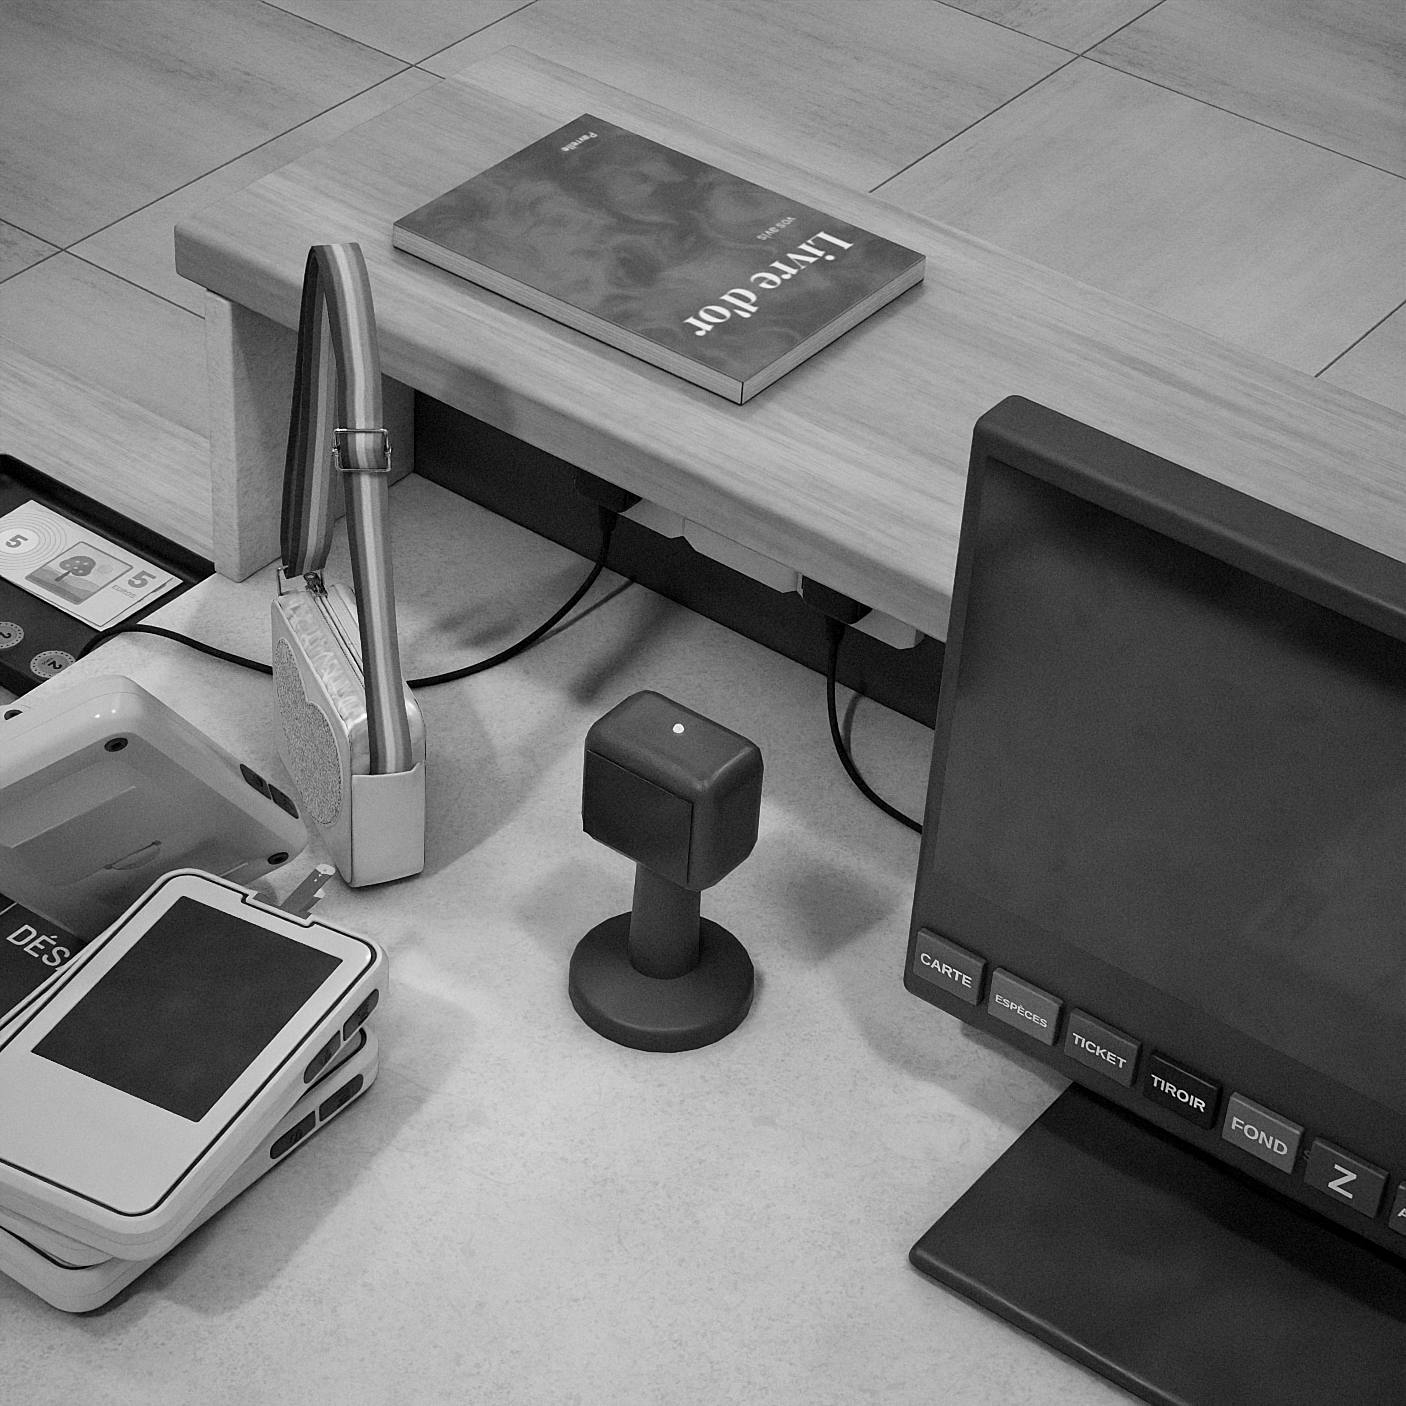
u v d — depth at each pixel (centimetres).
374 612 149.5
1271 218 397.7
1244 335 376.7
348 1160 143.8
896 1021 152.5
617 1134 145.9
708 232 164.3
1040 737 134.0
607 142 170.7
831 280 161.4
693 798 141.8
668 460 151.4
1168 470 126.3
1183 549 125.0
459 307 160.2
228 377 167.8
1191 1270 139.8
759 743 167.6
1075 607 129.6
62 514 206.4
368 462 145.9
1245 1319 137.9
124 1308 136.6
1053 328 161.8
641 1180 143.8
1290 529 123.7
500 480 180.6
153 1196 131.0
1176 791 130.9
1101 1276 139.3
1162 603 126.8
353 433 145.1
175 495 209.1
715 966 152.0
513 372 156.0
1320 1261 140.6
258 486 173.3
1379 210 400.6
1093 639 129.8
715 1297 138.9
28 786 137.1
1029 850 137.4
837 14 432.6
